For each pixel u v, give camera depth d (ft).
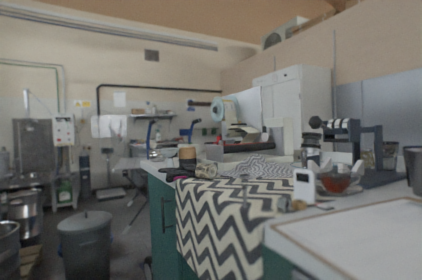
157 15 14.876
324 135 2.125
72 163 11.514
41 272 5.750
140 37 14.363
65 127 11.218
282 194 1.662
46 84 12.049
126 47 13.964
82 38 12.835
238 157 3.267
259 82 10.478
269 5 19.520
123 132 13.868
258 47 18.946
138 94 14.324
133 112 13.550
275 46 12.093
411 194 1.556
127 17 13.984
